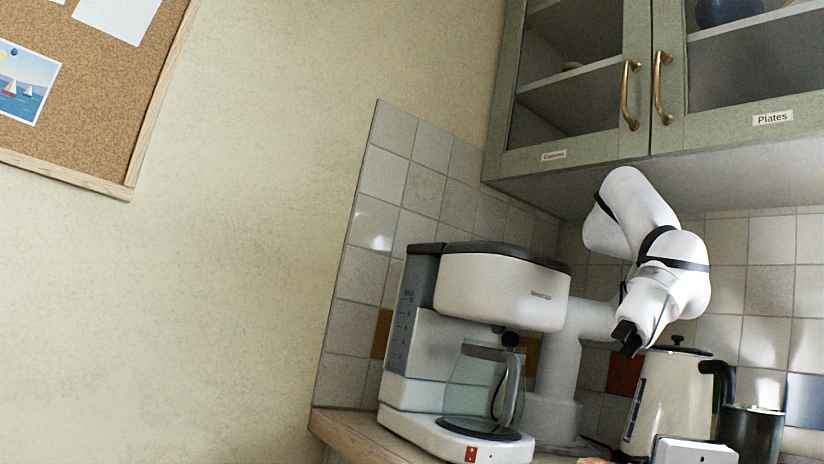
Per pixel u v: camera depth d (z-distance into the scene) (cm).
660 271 54.5
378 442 68.9
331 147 88.4
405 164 97.3
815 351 69.2
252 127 79.5
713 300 88.3
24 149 56.7
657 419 68.6
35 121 57.5
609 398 101.3
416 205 98.5
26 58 56.3
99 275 63.9
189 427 70.4
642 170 81.4
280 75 82.7
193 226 73.0
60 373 59.3
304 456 82.0
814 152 57.9
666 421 67.6
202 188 74.1
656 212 63.1
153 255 69.0
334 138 88.9
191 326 72.0
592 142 85.2
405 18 99.8
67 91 60.4
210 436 72.3
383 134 94.5
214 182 75.3
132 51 66.3
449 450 63.3
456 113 107.1
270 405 79.0
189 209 72.7
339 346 86.8
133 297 66.8
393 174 95.5
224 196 76.3
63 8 59.4
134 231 67.4
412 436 69.9
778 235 80.3
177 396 69.8
